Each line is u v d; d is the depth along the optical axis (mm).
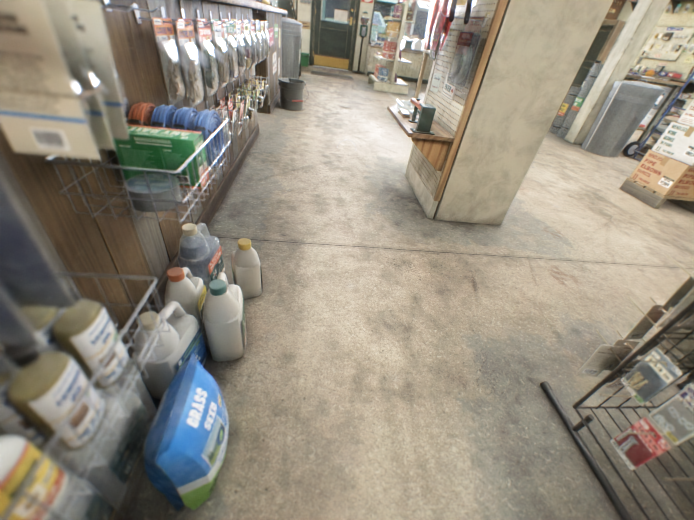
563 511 777
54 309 469
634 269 1774
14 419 402
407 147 3118
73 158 674
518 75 1469
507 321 1298
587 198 2611
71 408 417
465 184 1804
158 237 1083
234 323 898
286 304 1214
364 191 2146
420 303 1317
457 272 1529
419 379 1024
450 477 806
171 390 630
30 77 346
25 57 335
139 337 733
